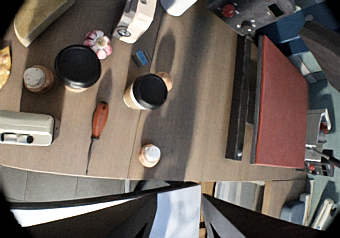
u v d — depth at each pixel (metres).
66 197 0.974
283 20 0.552
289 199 0.833
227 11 0.391
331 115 0.967
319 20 0.440
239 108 0.534
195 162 0.467
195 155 0.469
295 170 0.884
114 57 0.355
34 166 0.263
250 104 0.567
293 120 0.543
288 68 0.545
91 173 0.318
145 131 0.387
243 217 0.050
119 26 0.300
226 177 0.538
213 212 0.066
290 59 0.906
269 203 0.701
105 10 0.346
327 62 0.385
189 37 0.479
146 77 0.279
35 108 0.270
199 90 0.490
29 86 0.247
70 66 0.217
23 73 0.259
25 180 0.852
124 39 0.351
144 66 0.394
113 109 0.349
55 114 0.288
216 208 0.062
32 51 0.268
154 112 0.403
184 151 0.448
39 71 0.244
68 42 0.304
